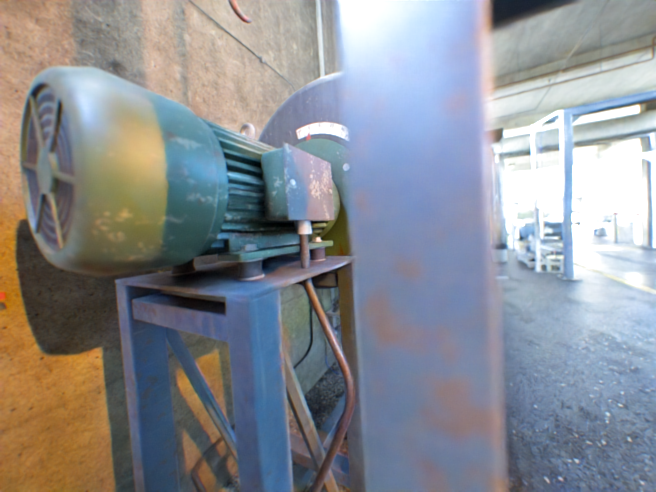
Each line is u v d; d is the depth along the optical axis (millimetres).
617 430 925
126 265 254
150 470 408
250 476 275
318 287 705
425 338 94
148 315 370
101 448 534
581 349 1500
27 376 448
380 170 98
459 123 84
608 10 4029
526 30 4362
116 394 560
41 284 467
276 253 377
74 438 498
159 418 422
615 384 1176
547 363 1375
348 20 101
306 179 392
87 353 520
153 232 245
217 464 778
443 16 85
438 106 87
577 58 5087
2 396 423
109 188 208
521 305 2322
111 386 553
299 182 374
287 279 329
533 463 818
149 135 229
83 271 248
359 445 529
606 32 4509
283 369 305
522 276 3497
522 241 8996
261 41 1030
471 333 87
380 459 106
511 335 1731
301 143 673
